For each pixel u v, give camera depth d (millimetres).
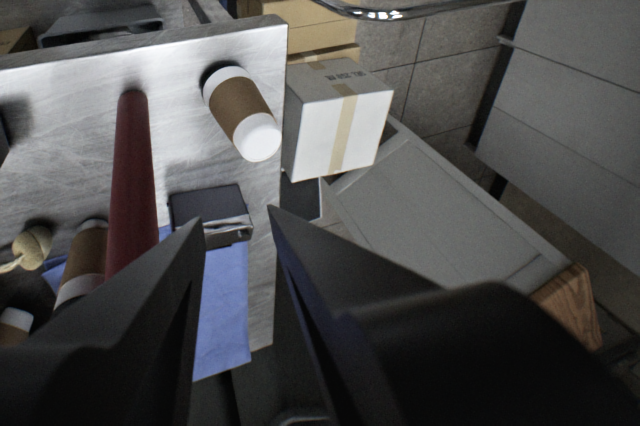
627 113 1380
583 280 1027
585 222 1575
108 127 356
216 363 569
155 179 403
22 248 349
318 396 1039
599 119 1471
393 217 1419
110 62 326
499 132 1919
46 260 409
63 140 348
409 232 1347
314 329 63
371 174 1602
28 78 311
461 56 1834
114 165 254
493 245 1169
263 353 1076
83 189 380
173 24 1046
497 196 2482
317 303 50
